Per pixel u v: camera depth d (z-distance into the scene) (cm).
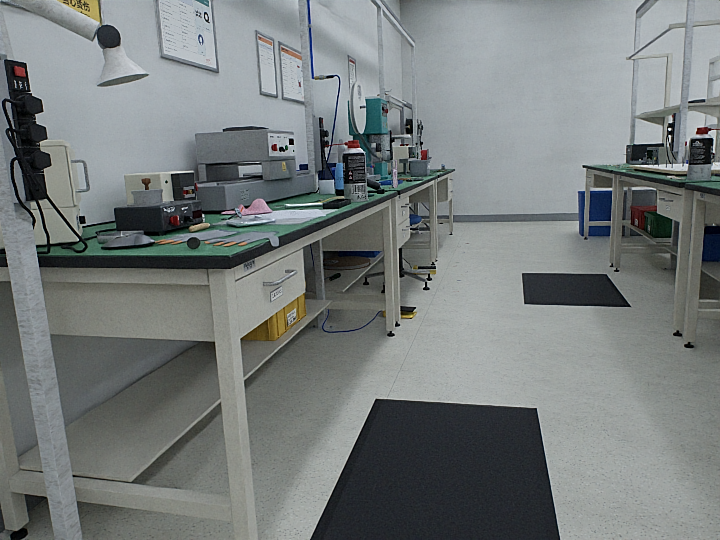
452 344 269.9
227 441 117.9
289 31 339.4
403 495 150.2
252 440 185.5
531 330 285.6
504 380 224.9
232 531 140.2
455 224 721.3
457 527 136.5
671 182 263.3
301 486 158.2
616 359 241.8
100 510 151.2
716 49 631.2
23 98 103.5
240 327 117.7
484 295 359.1
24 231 111.6
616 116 670.0
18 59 149.2
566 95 678.9
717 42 629.6
